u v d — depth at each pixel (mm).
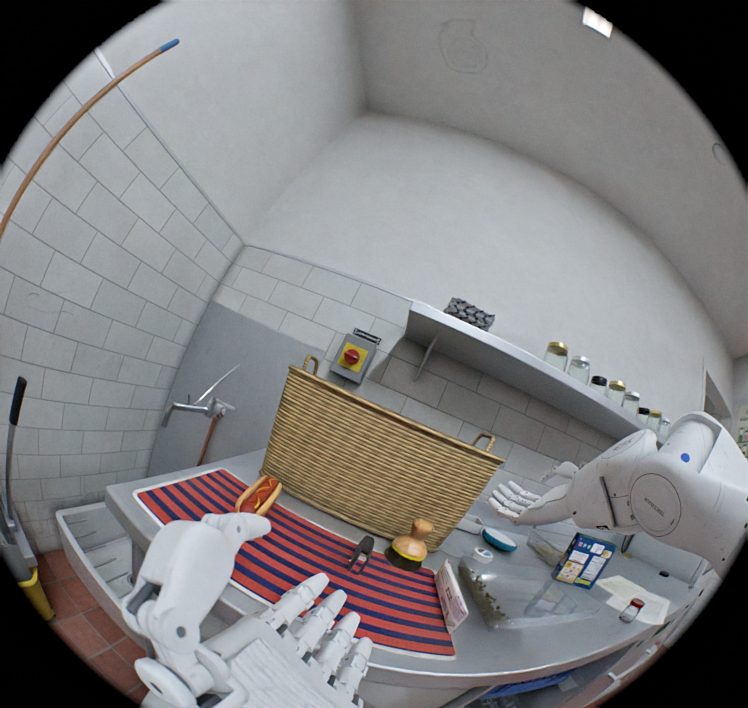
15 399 141
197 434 843
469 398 803
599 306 821
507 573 372
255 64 401
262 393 852
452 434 787
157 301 679
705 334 706
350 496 448
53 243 226
